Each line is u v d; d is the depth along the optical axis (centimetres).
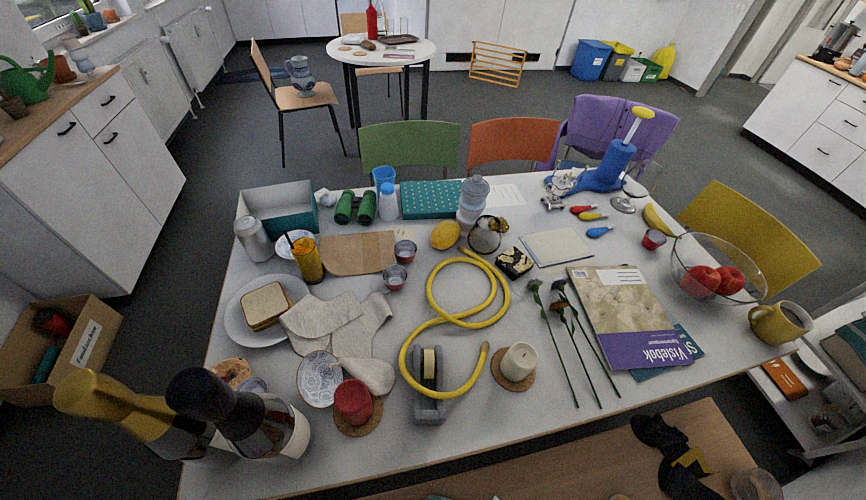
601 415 56.0
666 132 139.8
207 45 311.2
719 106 370.9
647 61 417.8
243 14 408.6
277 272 75.2
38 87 112.2
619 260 82.5
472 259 78.9
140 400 31.7
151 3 242.4
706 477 71.2
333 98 215.8
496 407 56.5
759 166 271.1
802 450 104.4
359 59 186.2
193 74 278.1
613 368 61.1
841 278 179.1
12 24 121.2
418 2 324.2
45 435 106.2
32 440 104.4
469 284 75.2
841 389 112.7
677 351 64.0
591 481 71.0
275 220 76.7
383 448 51.4
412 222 89.0
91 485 97.7
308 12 425.0
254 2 401.2
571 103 338.3
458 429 53.8
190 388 26.2
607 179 102.1
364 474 48.7
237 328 63.5
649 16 378.6
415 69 379.0
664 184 238.7
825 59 234.4
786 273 86.5
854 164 223.8
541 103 333.0
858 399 86.6
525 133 132.8
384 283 74.3
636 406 57.2
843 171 232.1
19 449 101.7
